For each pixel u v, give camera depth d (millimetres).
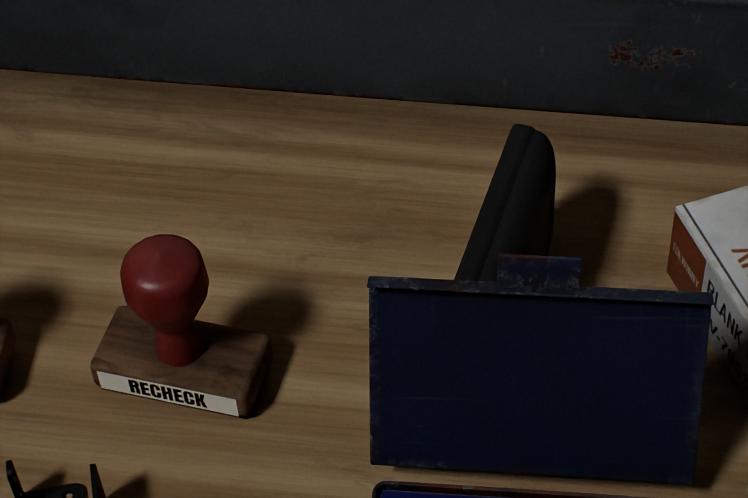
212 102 753
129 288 597
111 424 640
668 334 568
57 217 712
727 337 632
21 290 686
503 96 736
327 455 627
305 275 685
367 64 734
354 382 648
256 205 711
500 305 570
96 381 645
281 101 752
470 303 571
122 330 647
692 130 729
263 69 746
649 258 683
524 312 570
